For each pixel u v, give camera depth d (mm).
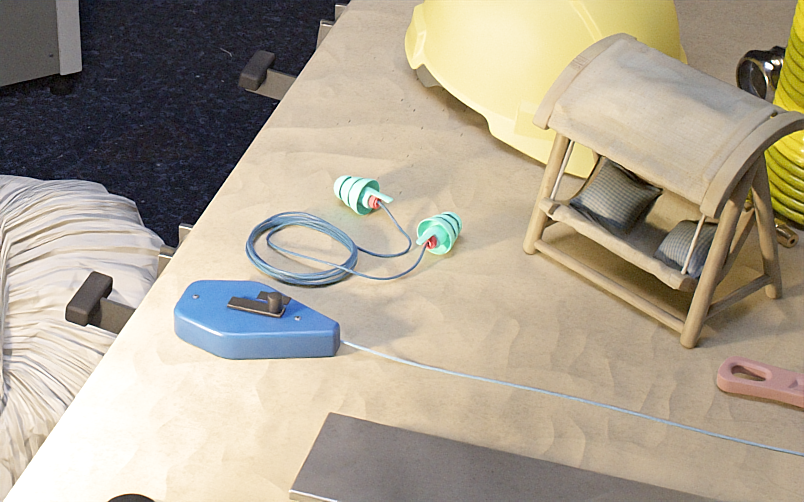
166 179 3174
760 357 1386
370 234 1542
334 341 1397
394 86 1752
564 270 1489
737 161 1346
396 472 1263
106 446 1327
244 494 1279
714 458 1293
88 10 3722
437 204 1577
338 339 1404
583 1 1582
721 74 1750
